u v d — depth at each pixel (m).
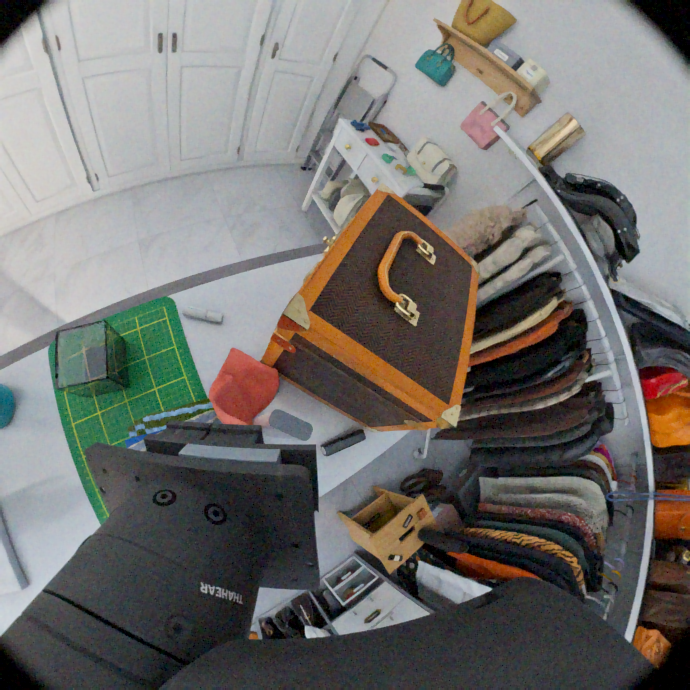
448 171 1.077
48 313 0.881
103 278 1.082
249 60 0.892
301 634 0.782
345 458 0.398
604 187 0.478
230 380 0.317
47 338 0.245
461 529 1.010
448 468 1.659
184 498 0.066
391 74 1.047
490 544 0.786
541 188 0.815
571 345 0.797
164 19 0.465
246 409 0.328
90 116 0.671
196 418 0.290
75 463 0.223
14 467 0.171
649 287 0.570
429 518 1.024
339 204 1.500
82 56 0.395
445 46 0.693
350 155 1.212
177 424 0.107
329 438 0.398
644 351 0.480
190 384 0.334
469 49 0.659
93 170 0.966
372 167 1.141
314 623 0.793
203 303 0.378
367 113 1.339
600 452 0.819
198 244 1.396
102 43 0.403
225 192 1.588
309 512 0.078
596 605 0.423
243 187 1.667
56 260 0.951
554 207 0.807
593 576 0.446
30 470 0.184
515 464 0.894
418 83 0.973
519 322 0.773
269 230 1.640
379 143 1.144
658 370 0.482
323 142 1.724
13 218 0.744
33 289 0.850
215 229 1.473
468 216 0.856
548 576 0.491
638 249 0.452
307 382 0.358
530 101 0.607
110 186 1.141
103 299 1.060
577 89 0.459
